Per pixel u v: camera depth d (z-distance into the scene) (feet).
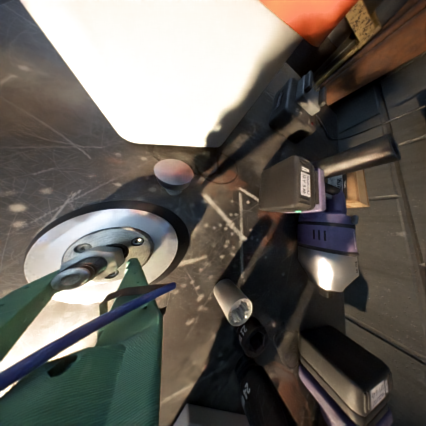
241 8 0.174
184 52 0.210
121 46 0.188
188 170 0.301
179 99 0.296
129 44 0.188
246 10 0.177
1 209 0.295
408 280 0.695
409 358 0.610
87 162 0.381
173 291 0.420
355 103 1.394
